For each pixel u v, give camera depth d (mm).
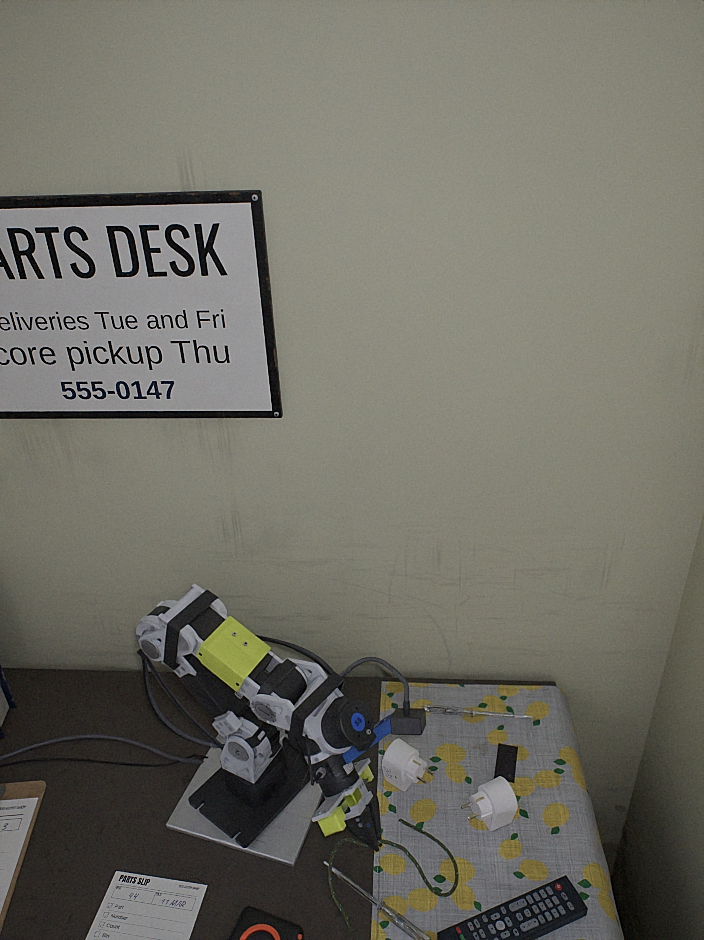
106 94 925
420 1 852
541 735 1268
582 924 1005
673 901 1313
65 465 1220
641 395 1087
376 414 1133
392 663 1406
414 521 1232
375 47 879
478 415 1122
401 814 1155
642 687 1395
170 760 1256
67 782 1227
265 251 1002
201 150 952
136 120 938
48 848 1130
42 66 914
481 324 1047
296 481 1206
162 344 1082
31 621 1413
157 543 1293
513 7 849
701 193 938
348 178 958
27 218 999
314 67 894
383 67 889
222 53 893
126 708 1355
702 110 890
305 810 1156
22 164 976
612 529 1213
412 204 969
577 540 1229
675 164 923
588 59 871
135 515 1264
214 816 1144
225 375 1101
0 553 1329
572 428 1123
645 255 983
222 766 1145
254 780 1120
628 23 849
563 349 1058
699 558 1201
